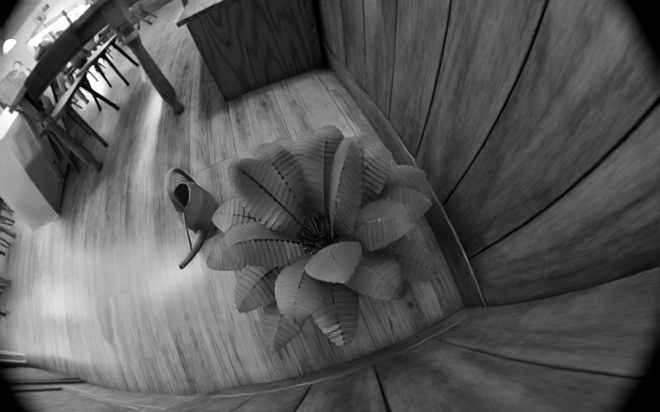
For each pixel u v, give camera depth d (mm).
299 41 813
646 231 59
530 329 180
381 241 323
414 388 221
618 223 98
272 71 903
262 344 566
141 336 584
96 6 296
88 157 835
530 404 70
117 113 1172
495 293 394
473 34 219
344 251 294
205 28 607
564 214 187
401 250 373
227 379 524
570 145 151
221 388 511
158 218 760
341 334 330
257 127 857
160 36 1756
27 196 599
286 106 882
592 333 76
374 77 608
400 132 617
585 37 70
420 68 391
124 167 911
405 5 310
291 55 863
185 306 624
